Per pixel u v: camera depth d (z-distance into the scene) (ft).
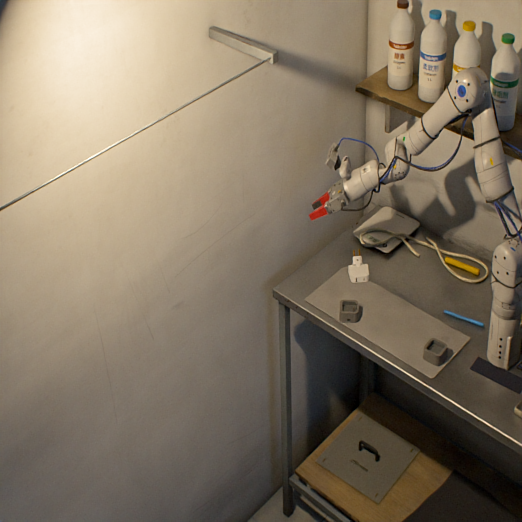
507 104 9.028
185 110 8.647
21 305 7.789
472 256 10.449
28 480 8.424
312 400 11.926
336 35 10.125
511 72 8.885
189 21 8.363
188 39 8.417
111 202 8.253
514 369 8.980
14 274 7.639
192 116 8.742
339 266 10.401
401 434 11.682
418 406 12.050
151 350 9.233
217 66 8.812
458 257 10.444
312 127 10.261
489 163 8.469
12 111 7.174
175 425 9.872
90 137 7.855
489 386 8.812
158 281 9.026
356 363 12.549
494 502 10.776
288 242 10.526
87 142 7.845
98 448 9.035
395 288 10.049
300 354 11.391
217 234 9.516
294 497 11.800
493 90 9.042
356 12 10.290
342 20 10.132
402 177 9.154
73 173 7.823
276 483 11.819
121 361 8.939
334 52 10.184
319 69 10.061
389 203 11.220
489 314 9.644
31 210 7.589
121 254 8.533
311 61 9.912
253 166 9.656
